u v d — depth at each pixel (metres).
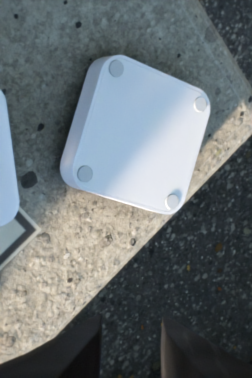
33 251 0.339
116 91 0.321
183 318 1.359
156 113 0.334
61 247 0.346
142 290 1.295
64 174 0.323
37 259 0.341
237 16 1.259
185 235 1.315
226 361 0.127
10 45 0.310
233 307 1.418
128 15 0.335
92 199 0.348
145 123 0.331
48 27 0.317
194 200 1.306
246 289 1.424
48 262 0.344
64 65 0.325
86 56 0.329
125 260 0.370
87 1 0.323
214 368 0.122
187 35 0.354
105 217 0.355
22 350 0.349
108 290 1.258
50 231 0.341
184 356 0.132
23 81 0.317
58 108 0.328
